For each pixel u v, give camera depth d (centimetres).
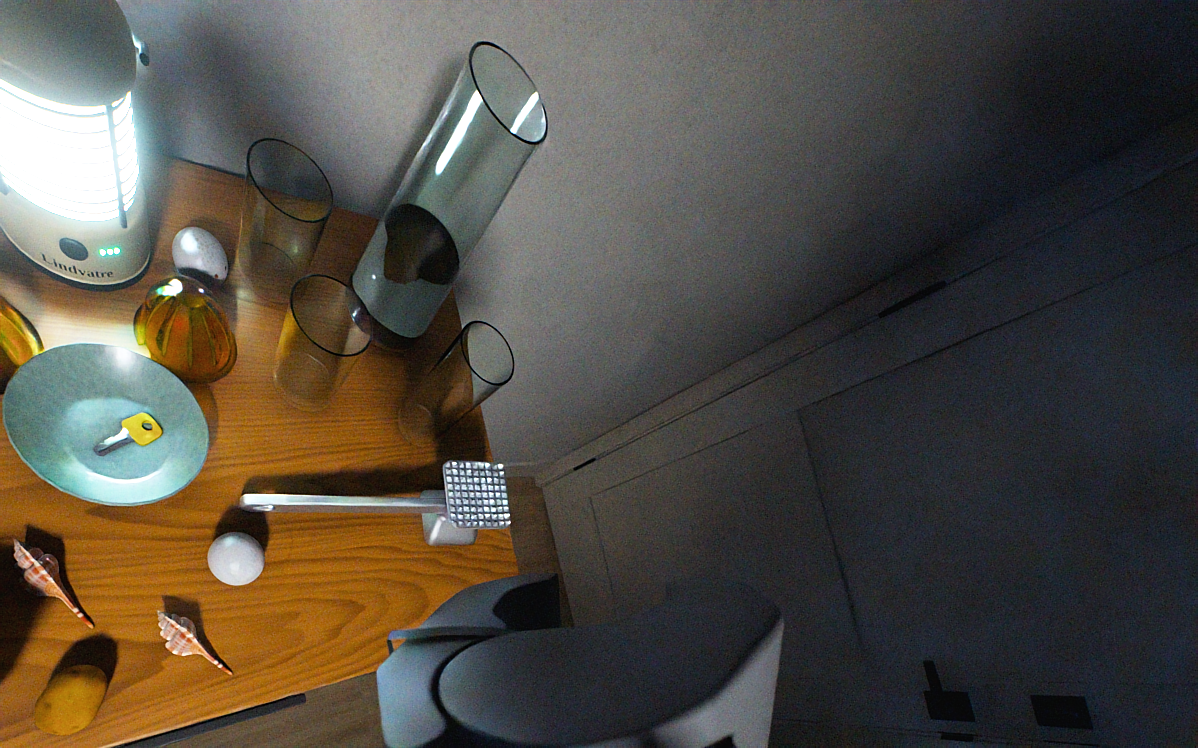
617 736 6.5
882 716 104.6
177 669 33.8
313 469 41.7
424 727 7.4
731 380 117.8
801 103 49.7
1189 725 72.7
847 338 99.0
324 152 43.6
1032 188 73.5
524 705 7.6
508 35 37.7
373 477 44.8
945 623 94.3
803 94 48.7
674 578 142.4
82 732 30.5
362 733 130.5
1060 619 82.1
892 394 95.3
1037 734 85.9
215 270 36.6
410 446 47.6
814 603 112.0
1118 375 73.3
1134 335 71.6
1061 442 78.9
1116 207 70.6
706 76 44.6
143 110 37.2
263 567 38.1
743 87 46.5
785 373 109.2
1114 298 72.5
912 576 97.3
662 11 38.4
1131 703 76.8
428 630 10.8
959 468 89.2
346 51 36.3
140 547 33.8
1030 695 85.5
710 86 45.6
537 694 7.9
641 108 46.2
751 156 55.1
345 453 43.6
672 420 133.7
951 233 81.1
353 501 39.2
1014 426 82.8
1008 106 56.3
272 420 40.5
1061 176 72.2
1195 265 66.7
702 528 132.6
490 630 10.6
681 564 139.7
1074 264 74.5
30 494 31.0
